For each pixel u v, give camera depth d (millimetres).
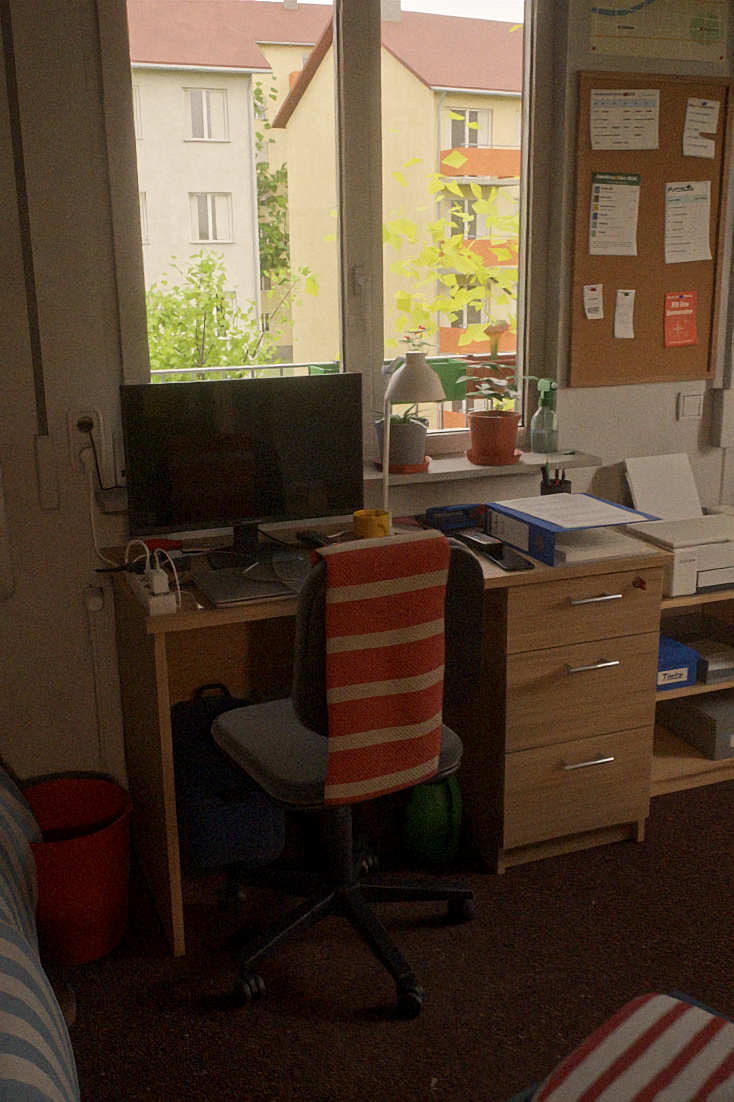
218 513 2434
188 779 2518
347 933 2366
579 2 2762
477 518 2860
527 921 2400
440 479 2753
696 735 3046
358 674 1882
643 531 2873
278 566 2382
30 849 2162
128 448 2327
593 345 2996
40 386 2472
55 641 2653
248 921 2413
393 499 2896
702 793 2954
